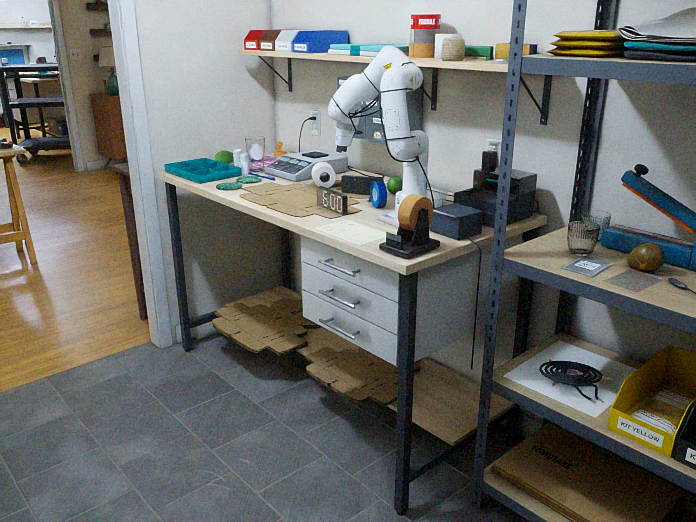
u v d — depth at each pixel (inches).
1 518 81.51
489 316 73.33
